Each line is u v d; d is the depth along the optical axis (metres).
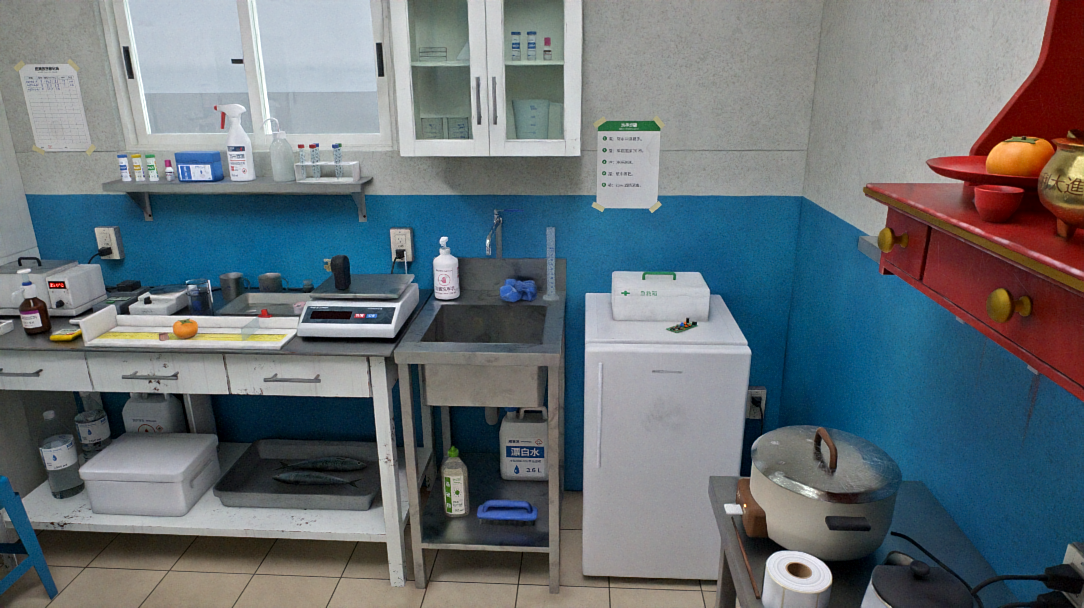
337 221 2.531
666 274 2.288
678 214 2.447
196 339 2.084
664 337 2.104
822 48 2.218
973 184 0.970
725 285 2.518
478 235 2.515
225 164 2.489
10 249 2.506
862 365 1.871
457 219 2.501
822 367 2.184
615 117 2.356
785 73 2.279
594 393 2.081
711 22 2.244
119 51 2.447
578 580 2.335
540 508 2.417
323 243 2.561
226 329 2.163
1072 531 1.060
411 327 2.202
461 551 2.480
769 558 1.182
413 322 2.245
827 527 1.212
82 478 2.322
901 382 1.640
